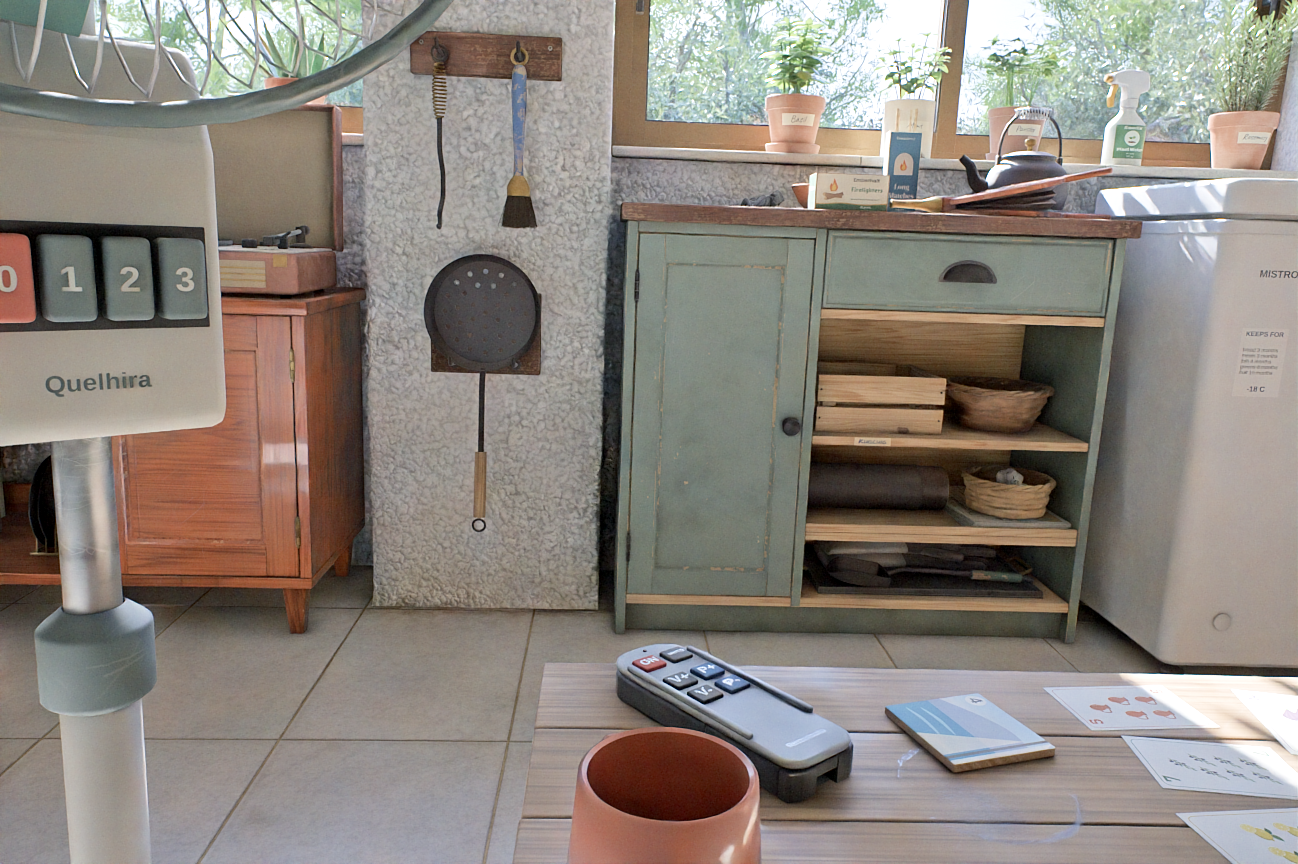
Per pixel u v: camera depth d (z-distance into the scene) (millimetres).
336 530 1881
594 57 1736
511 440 1867
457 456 1869
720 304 1718
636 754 435
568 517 1903
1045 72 2027
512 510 1895
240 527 1714
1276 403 1607
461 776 1335
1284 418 1612
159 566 1715
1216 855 519
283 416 1672
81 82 389
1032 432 1880
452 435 1860
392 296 1804
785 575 1817
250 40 444
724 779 428
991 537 1822
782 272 1710
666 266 1697
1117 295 1737
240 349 1648
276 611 1876
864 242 1701
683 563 1811
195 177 432
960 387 1865
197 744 1395
